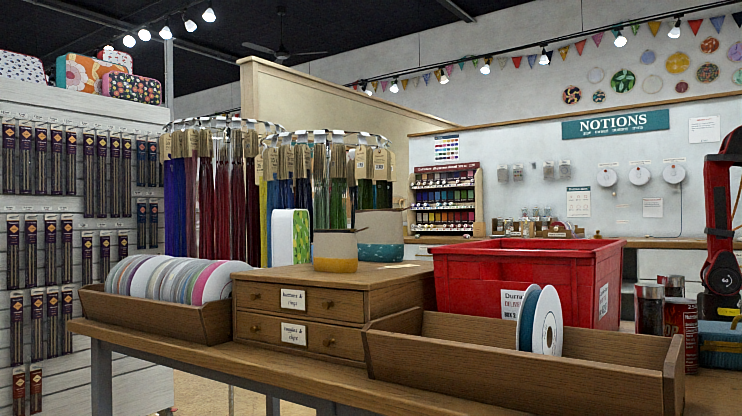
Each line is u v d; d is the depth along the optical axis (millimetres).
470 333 890
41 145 2015
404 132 6155
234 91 11119
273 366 905
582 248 1194
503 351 668
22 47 8698
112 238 2280
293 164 1760
